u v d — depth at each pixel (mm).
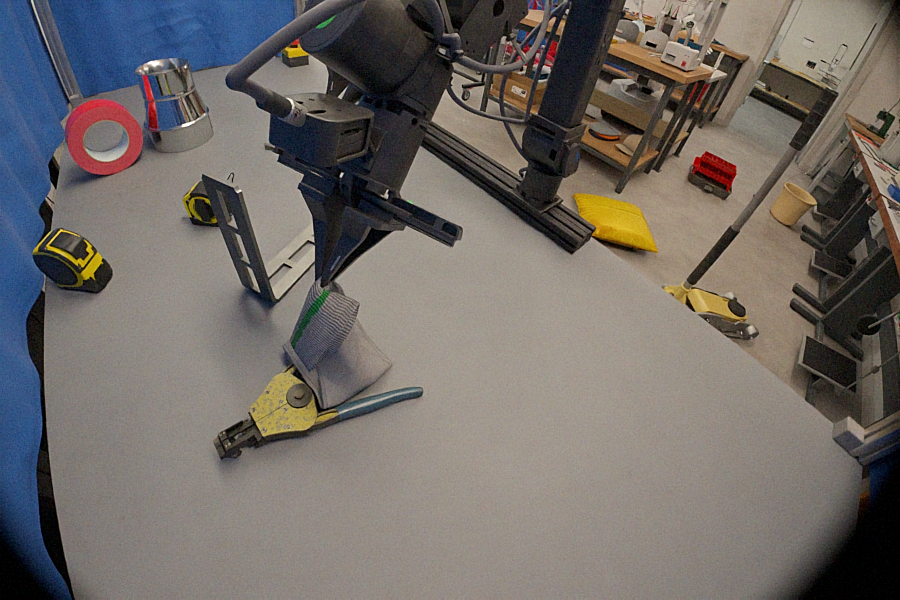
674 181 2487
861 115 2599
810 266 1897
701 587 218
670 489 285
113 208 494
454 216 567
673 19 2425
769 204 2462
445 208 580
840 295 1472
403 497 273
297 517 251
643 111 2855
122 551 202
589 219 1789
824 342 1418
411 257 489
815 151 3086
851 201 2440
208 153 636
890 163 1640
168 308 380
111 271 399
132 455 259
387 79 217
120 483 240
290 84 933
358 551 238
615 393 362
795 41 5140
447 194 610
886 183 1306
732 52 3003
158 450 268
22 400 242
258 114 777
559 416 340
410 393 334
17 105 473
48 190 502
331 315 270
